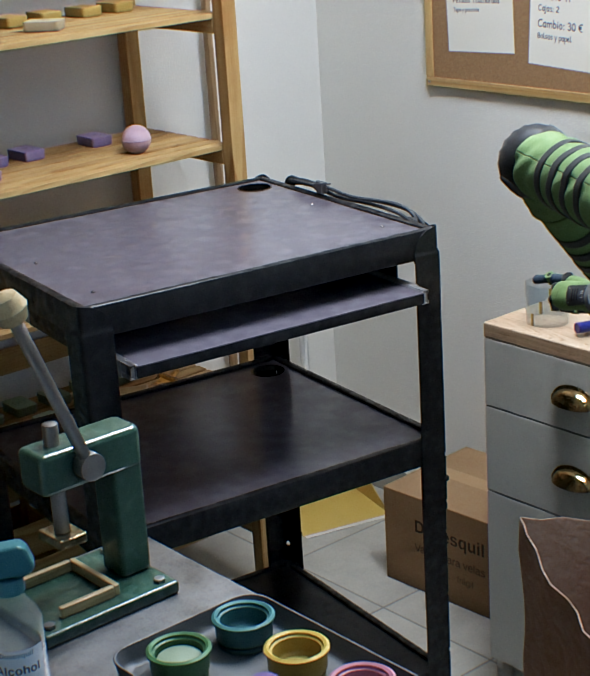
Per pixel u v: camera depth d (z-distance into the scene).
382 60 3.652
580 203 1.847
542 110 3.304
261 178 2.973
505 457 2.894
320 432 2.714
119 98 3.464
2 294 1.526
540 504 2.853
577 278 2.479
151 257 2.478
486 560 3.317
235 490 2.497
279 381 2.978
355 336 3.998
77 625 1.643
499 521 2.953
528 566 1.044
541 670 1.042
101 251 2.534
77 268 2.442
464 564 3.373
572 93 3.206
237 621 1.626
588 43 3.145
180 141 3.275
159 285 2.321
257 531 3.476
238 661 1.573
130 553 1.731
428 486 2.663
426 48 3.504
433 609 2.746
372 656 1.530
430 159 3.611
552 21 3.204
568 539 1.065
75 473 1.649
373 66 3.681
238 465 2.595
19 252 2.561
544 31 3.227
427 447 2.639
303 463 2.586
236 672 1.552
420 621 3.370
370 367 3.983
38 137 3.346
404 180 3.700
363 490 4.017
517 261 3.477
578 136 3.245
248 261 2.419
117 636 1.643
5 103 3.275
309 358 4.026
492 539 2.982
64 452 1.639
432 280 2.553
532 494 2.863
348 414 2.788
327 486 2.543
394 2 3.570
